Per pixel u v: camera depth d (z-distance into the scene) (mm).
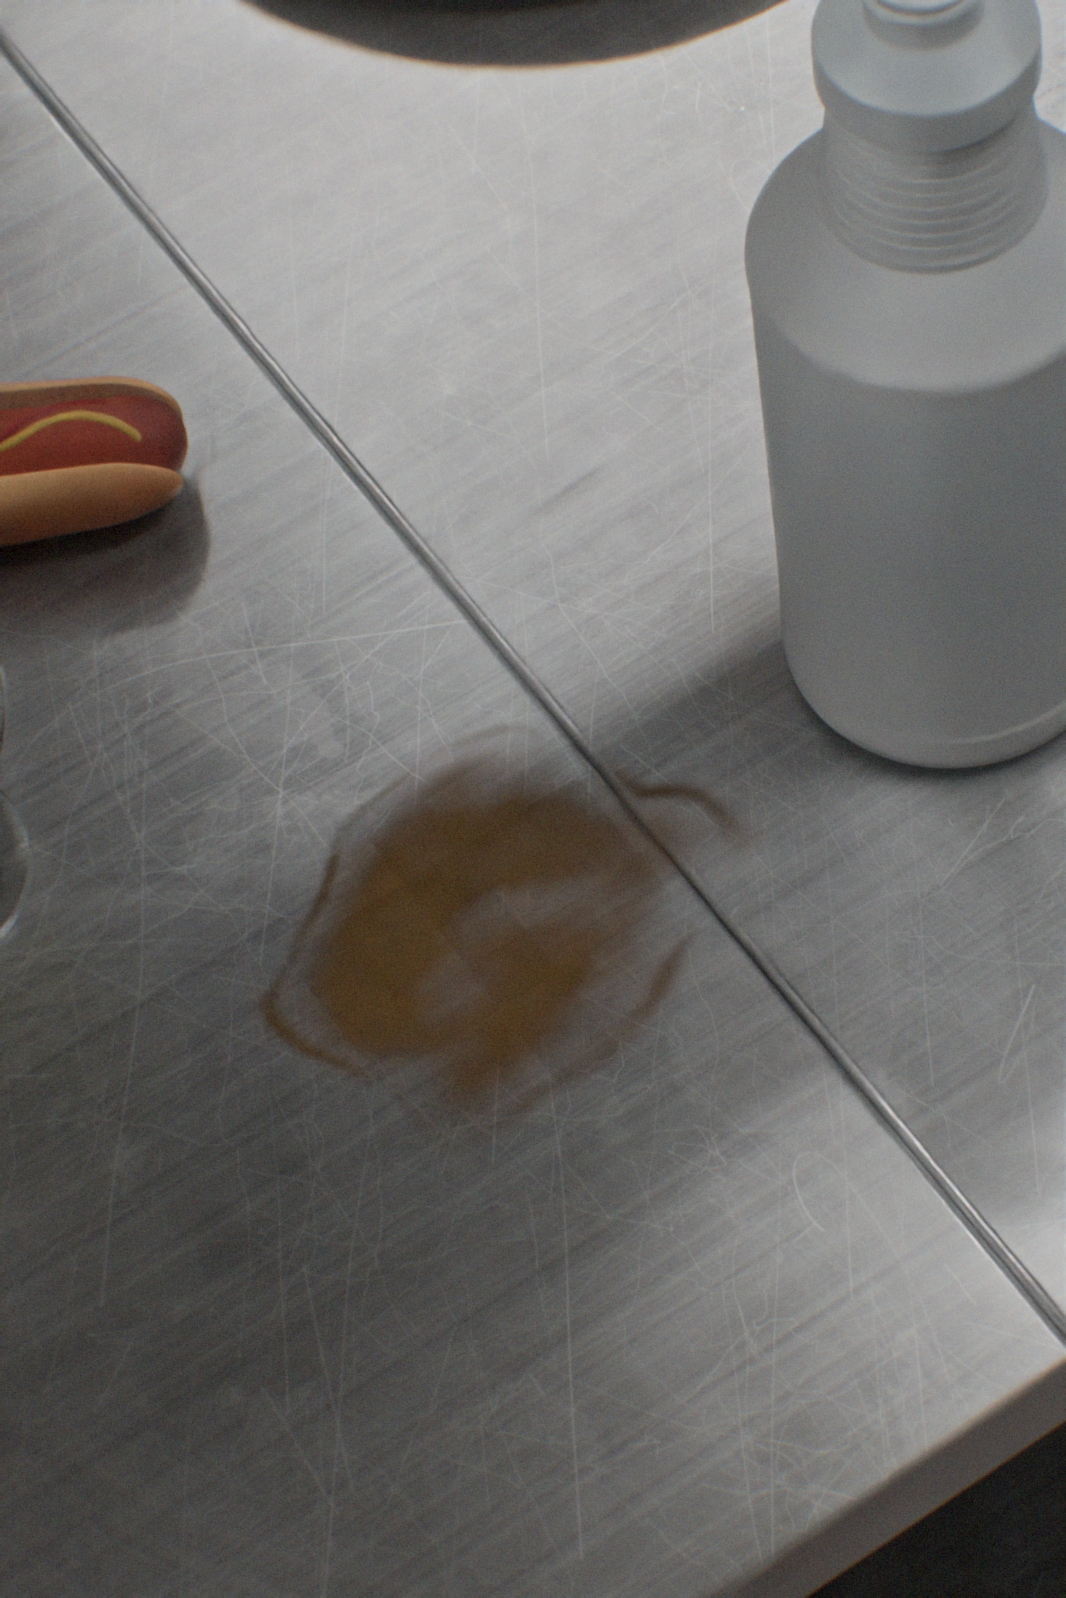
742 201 1174
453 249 1174
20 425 1112
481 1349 992
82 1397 994
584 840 1065
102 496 1106
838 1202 1005
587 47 1210
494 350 1153
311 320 1164
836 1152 1012
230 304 1169
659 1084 1026
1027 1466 1375
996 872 1051
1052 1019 1027
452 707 1091
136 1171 1025
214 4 1231
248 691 1099
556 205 1179
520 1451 977
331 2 1228
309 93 1209
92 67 1222
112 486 1105
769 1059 1027
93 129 1209
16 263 1184
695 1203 1008
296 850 1071
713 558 1109
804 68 1199
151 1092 1037
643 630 1099
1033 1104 1015
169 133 1205
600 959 1046
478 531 1120
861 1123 1016
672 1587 956
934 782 1066
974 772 1067
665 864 1060
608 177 1183
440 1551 966
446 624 1105
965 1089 1019
